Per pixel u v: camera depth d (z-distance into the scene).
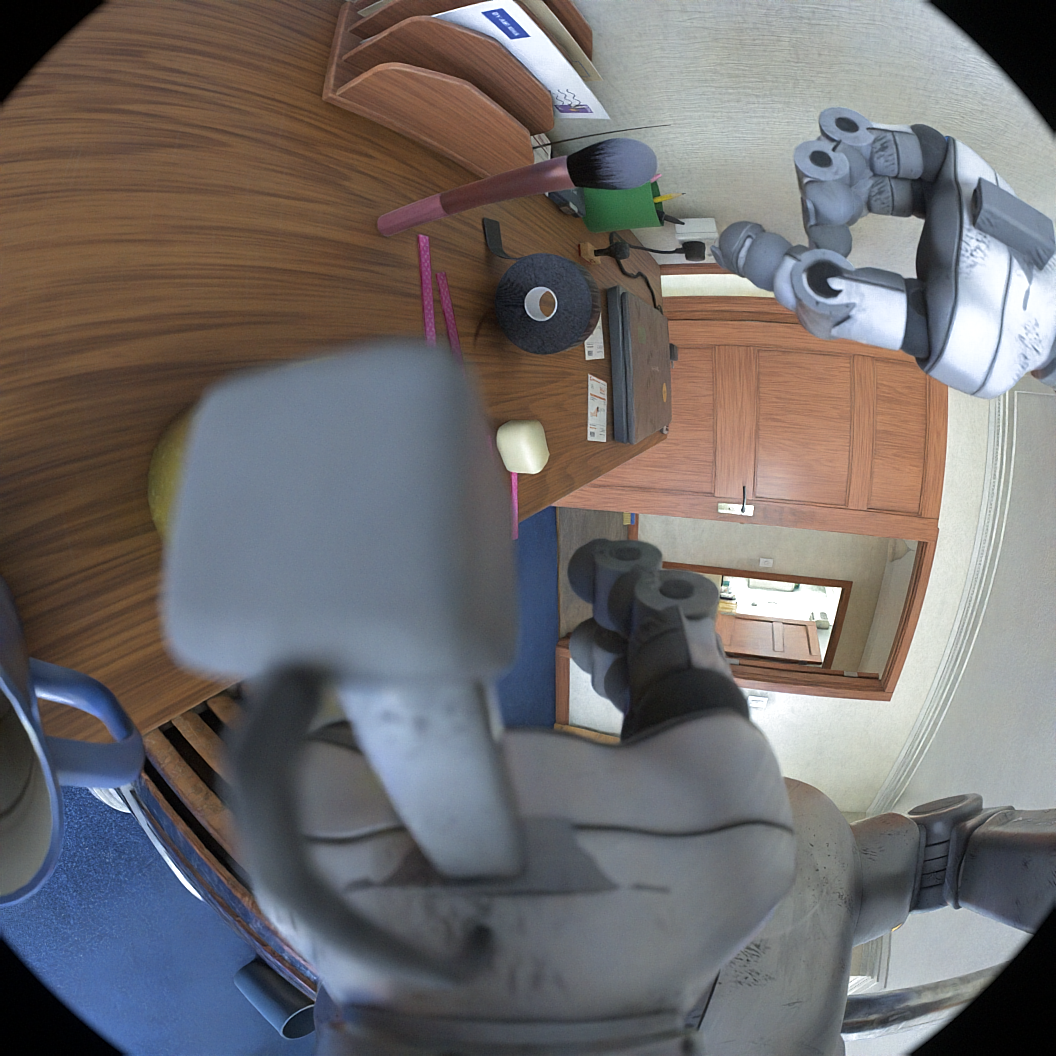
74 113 0.050
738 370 1.743
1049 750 0.515
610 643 0.145
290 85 0.141
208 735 0.321
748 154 0.388
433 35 0.145
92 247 0.093
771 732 2.182
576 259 0.501
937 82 0.100
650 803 0.058
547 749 0.066
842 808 2.010
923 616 1.616
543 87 0.213
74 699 0.091
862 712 1.874
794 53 0.169
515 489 0.414
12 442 0.083
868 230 0.508
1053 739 0.515
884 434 1.483
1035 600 0.862
